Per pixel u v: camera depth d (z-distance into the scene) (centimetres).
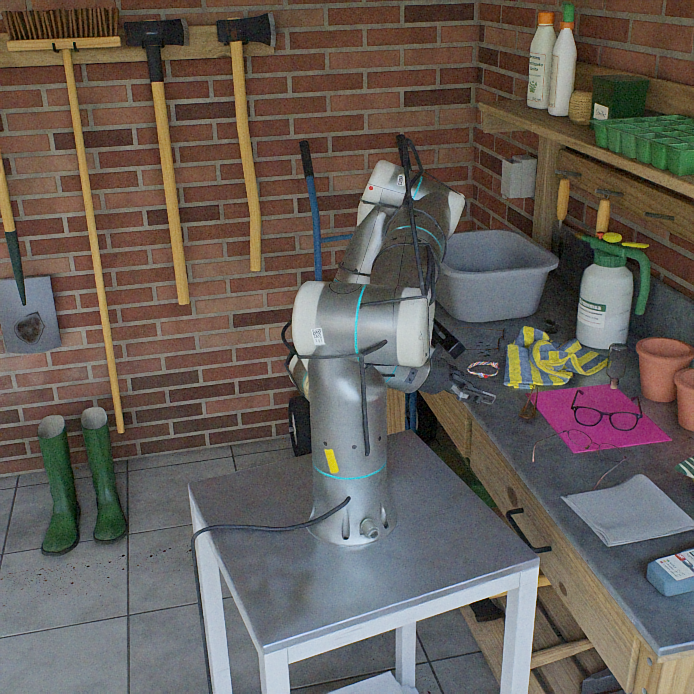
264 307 317.8
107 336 287.4
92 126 277.9
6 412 310.0
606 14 215.3
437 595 128.6
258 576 132.1
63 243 290.4
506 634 142.9
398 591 128.3
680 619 122.0
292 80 286.8
